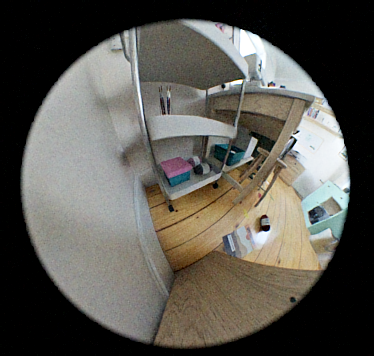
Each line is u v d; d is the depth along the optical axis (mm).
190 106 315
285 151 412
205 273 126
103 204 108
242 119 294
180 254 276
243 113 191
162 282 93
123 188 250
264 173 218
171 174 345
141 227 238
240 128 659
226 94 166
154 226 389
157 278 101
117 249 81
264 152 267
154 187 626
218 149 548
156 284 79
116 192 188
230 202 506
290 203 343
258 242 239
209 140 503
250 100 107
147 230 279
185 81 135
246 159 717
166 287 81
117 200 179
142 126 113
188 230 381
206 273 124
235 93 130
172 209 443
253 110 130
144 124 112
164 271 155
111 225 107
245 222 370
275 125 106
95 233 52
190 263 237
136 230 212
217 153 582
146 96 173
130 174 382
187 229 385
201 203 515
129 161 397
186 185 431
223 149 500
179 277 148
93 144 86
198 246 308
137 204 315
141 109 83
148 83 117
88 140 65
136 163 439
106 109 101
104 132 130
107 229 88
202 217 439
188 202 523
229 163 518
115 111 146
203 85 158
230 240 304
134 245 147
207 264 180
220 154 557
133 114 216
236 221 390
